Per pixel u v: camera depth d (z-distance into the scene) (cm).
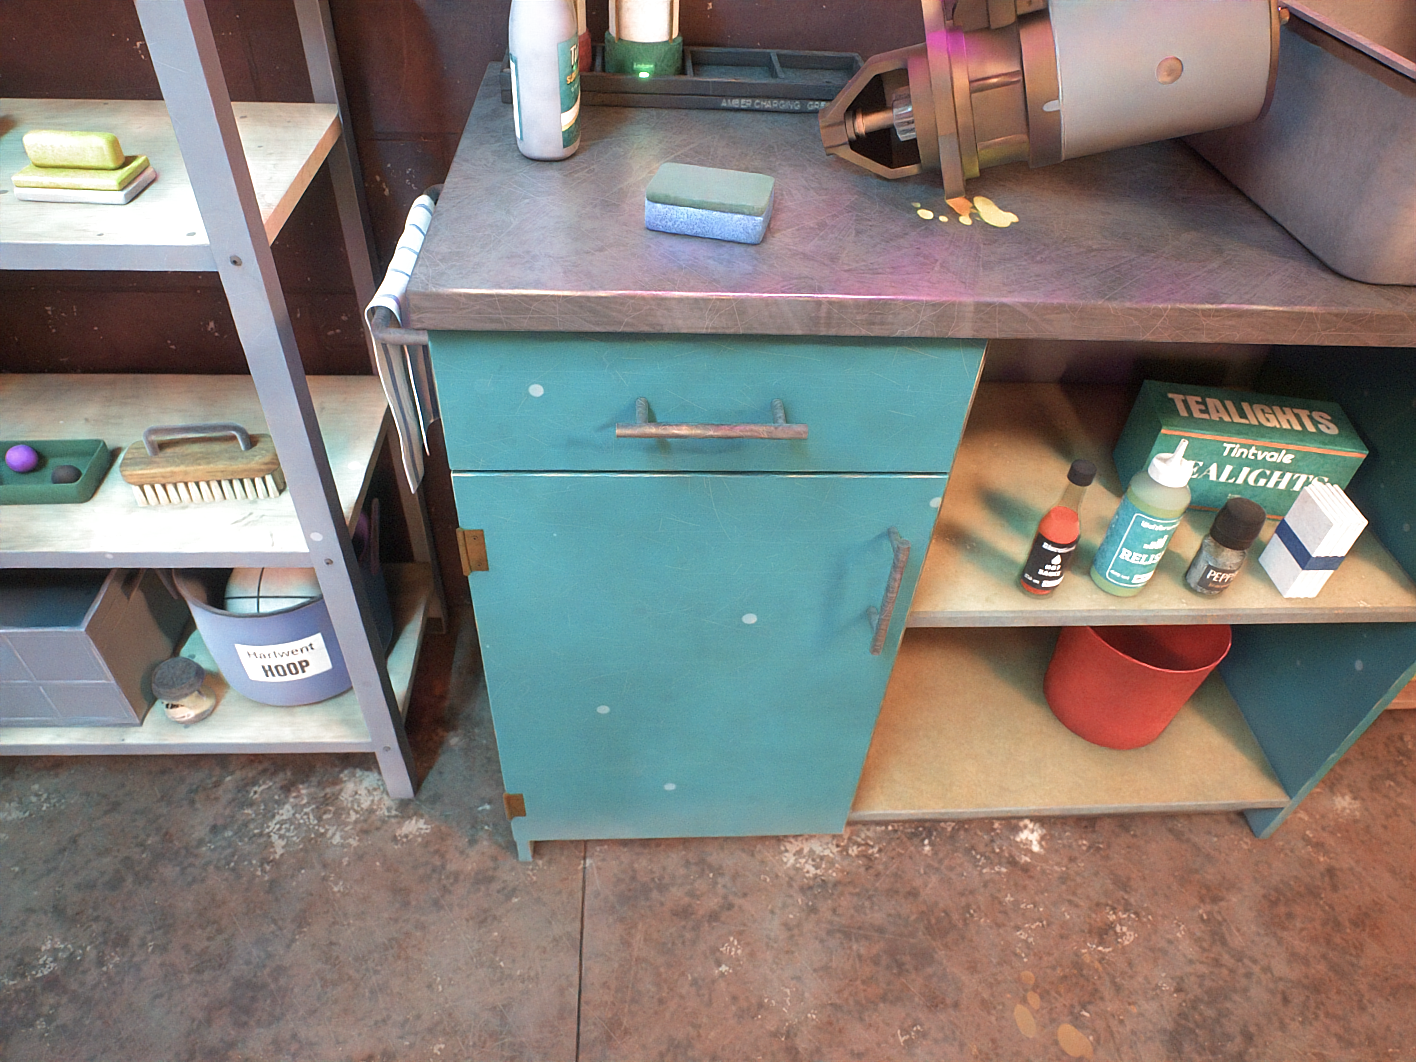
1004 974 121.6
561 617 93.1
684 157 86.0
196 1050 110.0
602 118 92.3
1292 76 78.1
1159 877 132.6
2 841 127.6
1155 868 133.6
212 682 132.3
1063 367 135.4
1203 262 75.6
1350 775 146.8
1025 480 119.6
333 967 118.0
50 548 100.6
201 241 78.1
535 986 117.6
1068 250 75.9
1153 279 72.9
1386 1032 118.0
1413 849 137.6
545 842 132.1
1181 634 137.0
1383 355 114.2
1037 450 124.4
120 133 94.4
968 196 82.8
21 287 119.2
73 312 122.0
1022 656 147.6
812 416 77.9
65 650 115.3
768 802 118.9
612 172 82.7
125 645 122.2
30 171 81.8
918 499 84.9
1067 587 105.8
